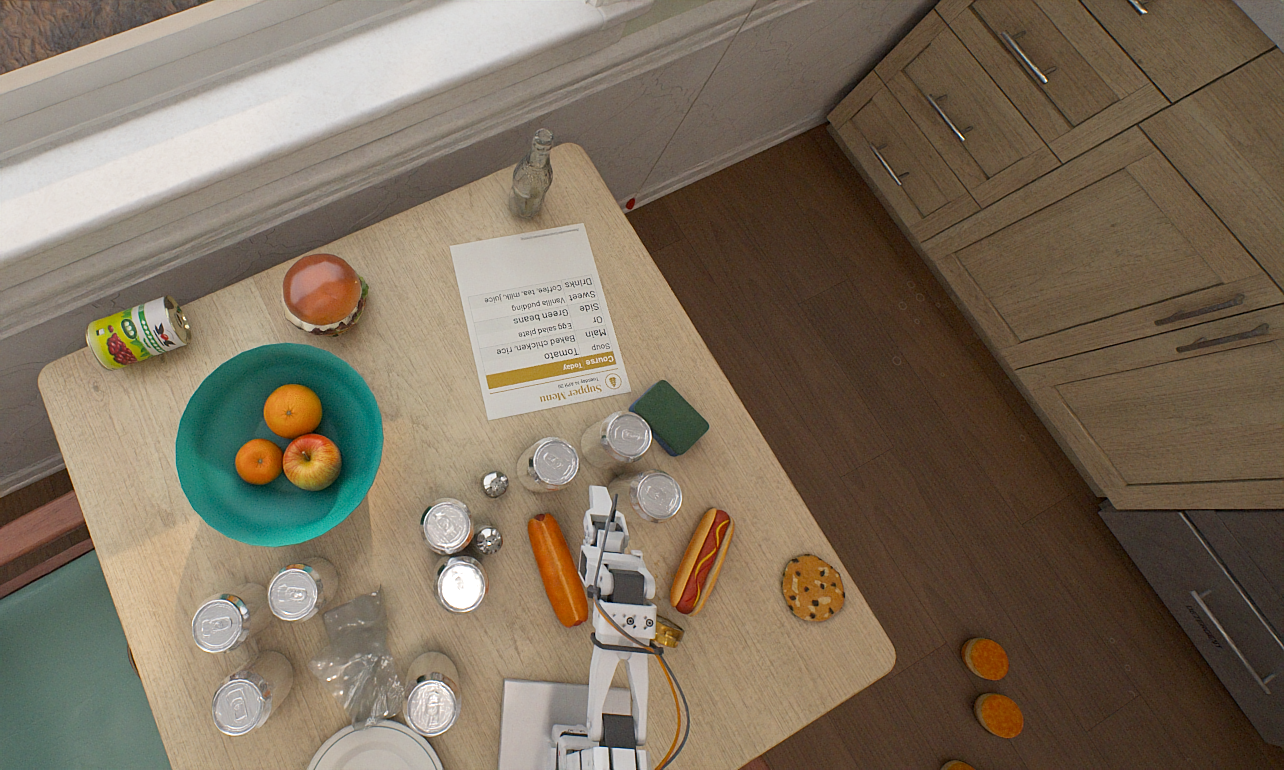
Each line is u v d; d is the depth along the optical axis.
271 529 0.807
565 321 0.948
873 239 1.840
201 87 0.817
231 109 0.811
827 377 1.721
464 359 0.927
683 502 0.886
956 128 1.463
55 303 0.914
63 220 0.760
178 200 0.829
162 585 0.827
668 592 0.853
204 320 0.925
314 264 0.846
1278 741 1.453
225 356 0.912
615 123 1.273
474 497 0.875
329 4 0.848
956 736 1.496
